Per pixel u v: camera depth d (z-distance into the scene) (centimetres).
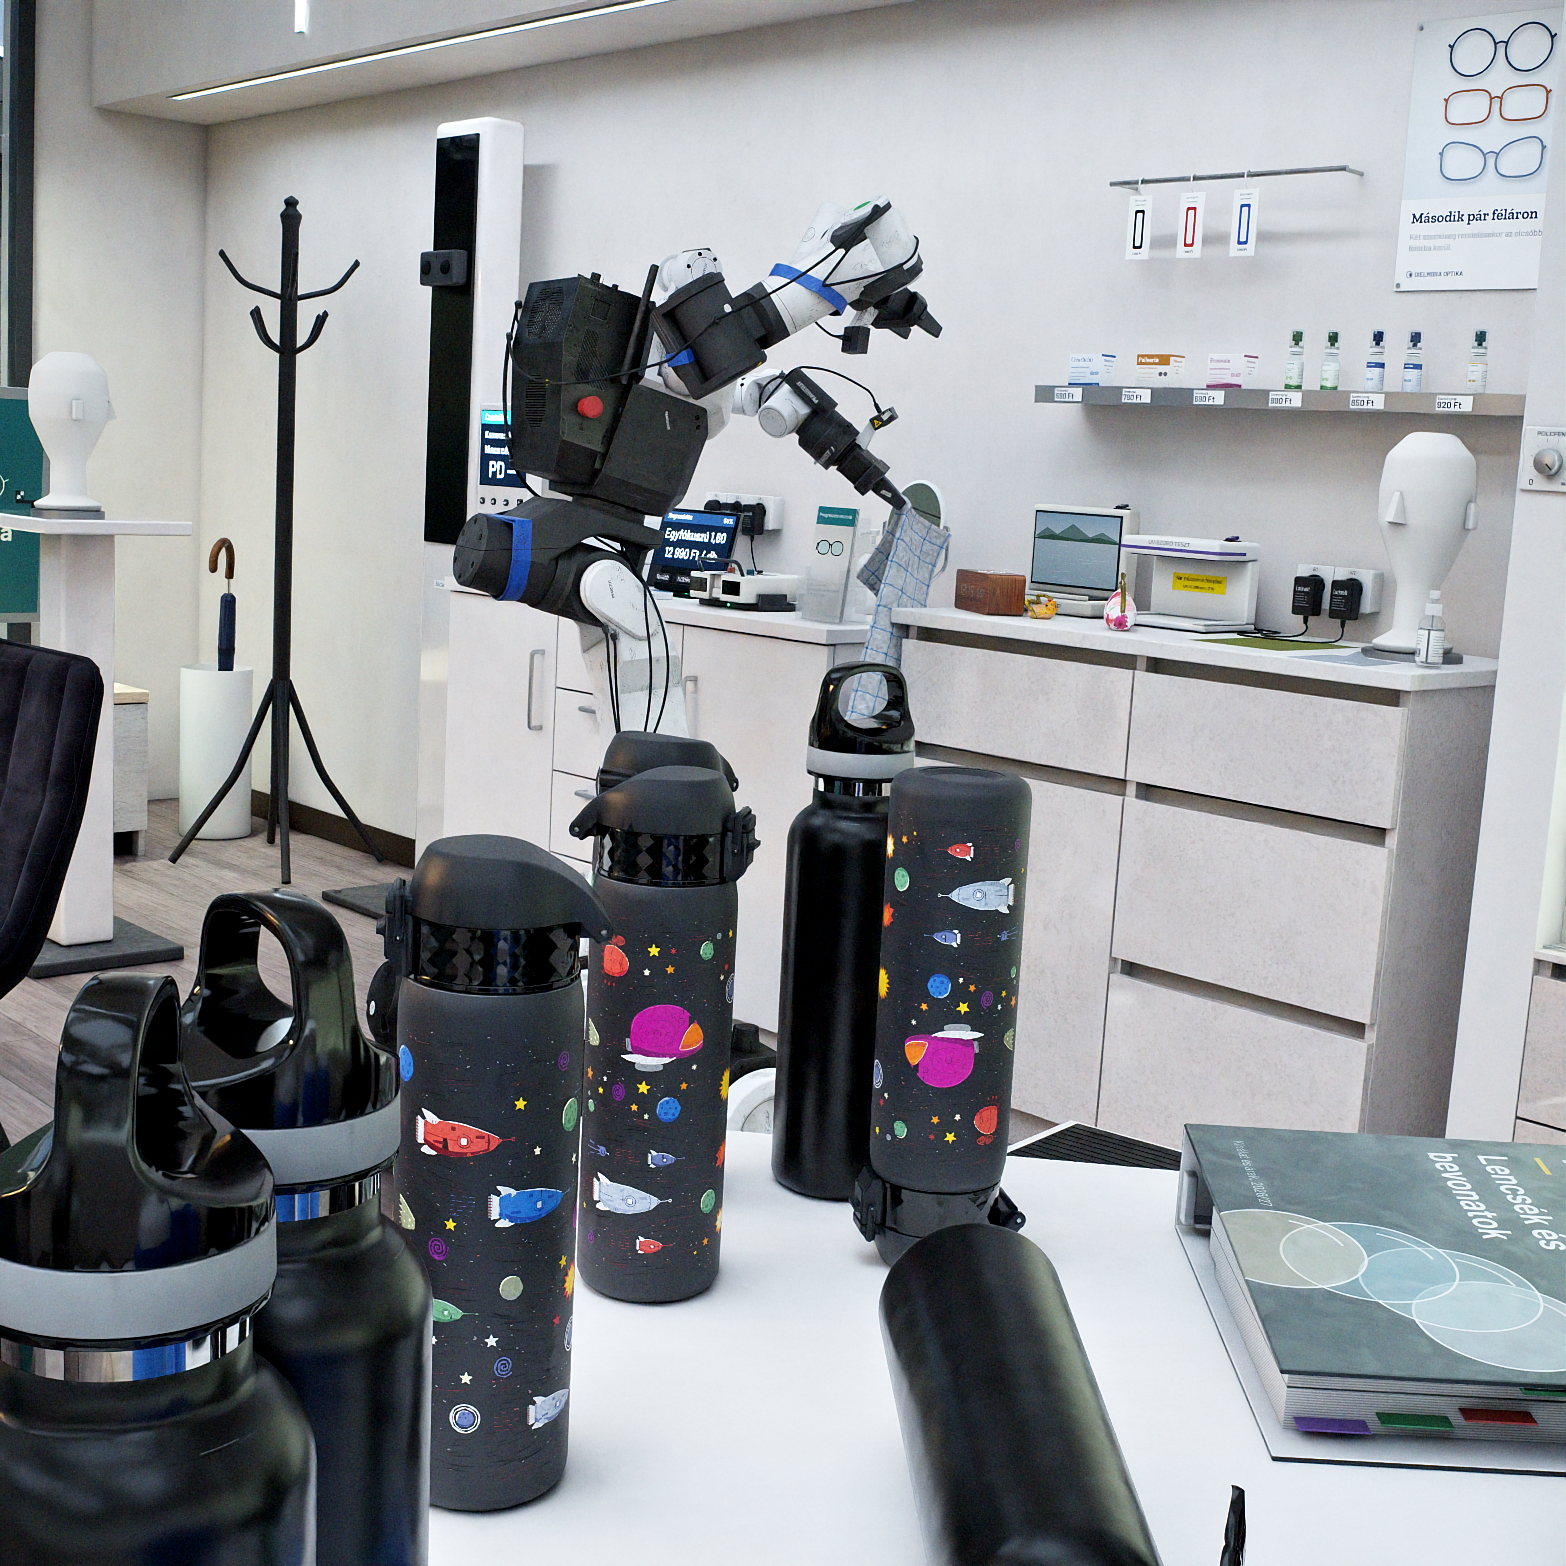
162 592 619.6
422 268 479.7
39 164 573.3
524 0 427.6
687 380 295.8
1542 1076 274.0
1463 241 316.0
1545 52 303.8
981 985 95.3
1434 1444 83.0
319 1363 43.3
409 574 540.9
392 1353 44.7
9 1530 35.1
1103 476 371.2
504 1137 71.5
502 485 468.2
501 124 470.2
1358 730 287.2
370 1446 44.5
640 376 300.0
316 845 571.9
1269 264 342.5
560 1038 72.2
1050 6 372.4
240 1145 39.1
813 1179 107.7
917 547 354.4
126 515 436.9
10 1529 35.1
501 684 436.1
